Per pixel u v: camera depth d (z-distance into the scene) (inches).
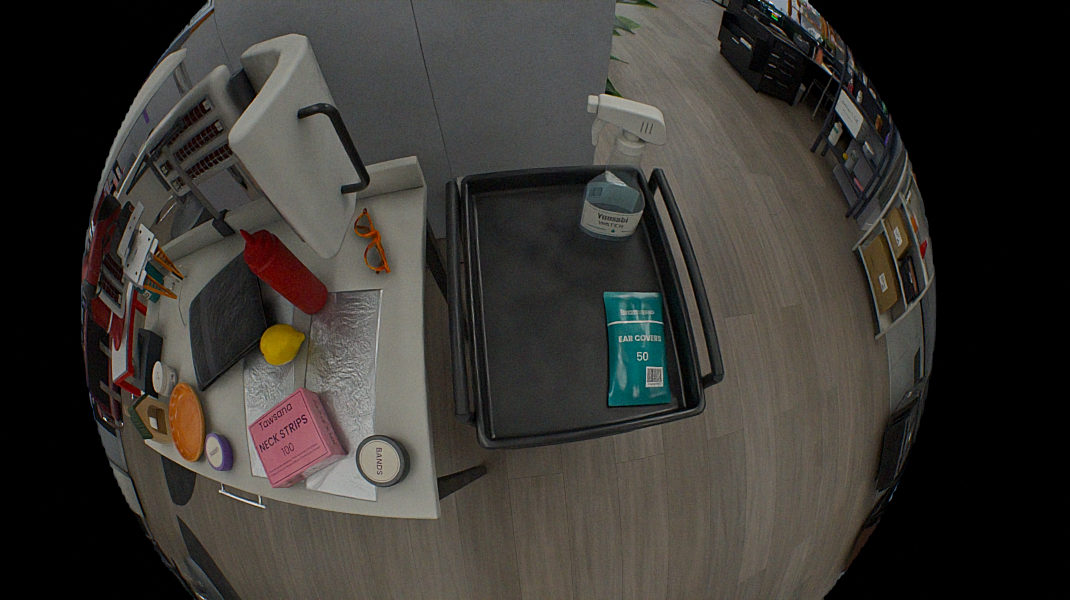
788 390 46.19
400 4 21.03
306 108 9.58
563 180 21.84
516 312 19.61
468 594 38.81
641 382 17.47
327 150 12.48
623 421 17.23
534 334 19.15
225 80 12.44
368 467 16.14
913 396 22.17
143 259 12.74
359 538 42.08
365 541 41.93
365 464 16.19
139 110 3.52
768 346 49.25
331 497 16.49
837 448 40.05
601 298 19.67
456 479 25.50
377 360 19.24
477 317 18.46
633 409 17.50
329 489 16.65
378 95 31.06
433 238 28.46
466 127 37.55
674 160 63.09
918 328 42.36
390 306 20.32
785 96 72.24
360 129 34.94
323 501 16.38
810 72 71.80
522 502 44.06
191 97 11.08
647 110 12.74
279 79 8.28
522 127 38.37
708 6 113.76
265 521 41.90
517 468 45.80
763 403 46.05
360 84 29.08
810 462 40.61
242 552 38.33
